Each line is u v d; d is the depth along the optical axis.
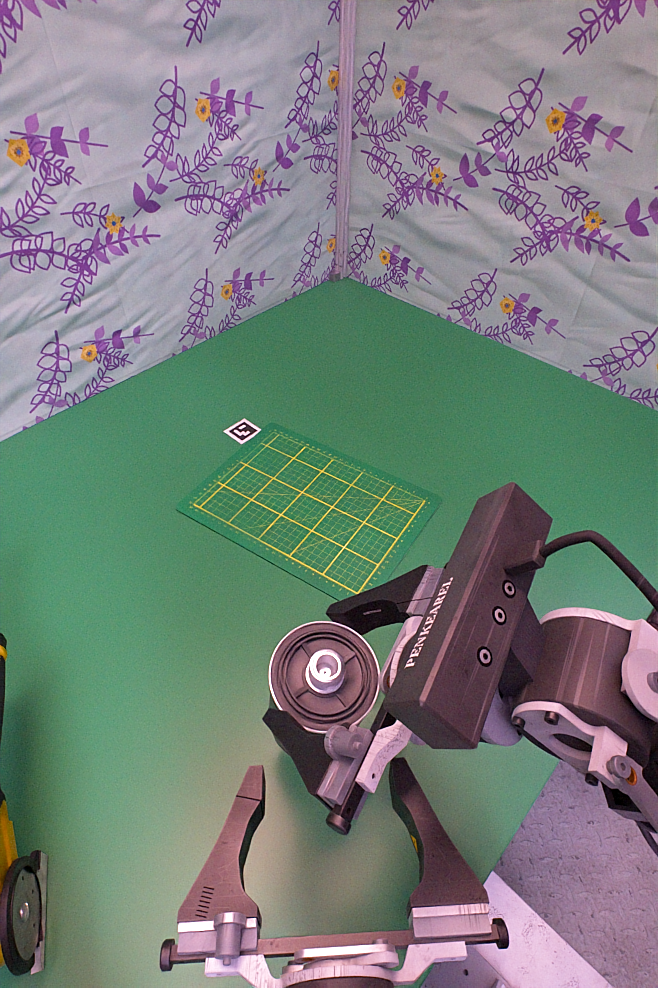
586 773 0.252
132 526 0.736
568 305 0.922
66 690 0.583
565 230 0.862
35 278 0.766
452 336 1.063
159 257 0.889
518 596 0.244
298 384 0.954
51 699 0.577
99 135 0.734
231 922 0.279
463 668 0.214
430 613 0.242
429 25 0.840
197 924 0.289
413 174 0.988
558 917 1.047
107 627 0.634
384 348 1.033
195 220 0.903
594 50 0.720
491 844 0.491
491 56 0.805
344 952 0.270
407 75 0.902
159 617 0.643
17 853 0.484
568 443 0.856
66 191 0.739
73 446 0.842
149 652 0.613
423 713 0.204
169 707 0.572
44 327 0.810
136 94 0.742
